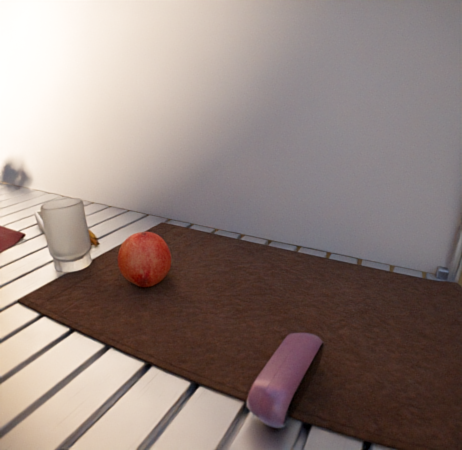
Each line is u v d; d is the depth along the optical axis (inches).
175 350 16.05
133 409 12.86
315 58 23.28
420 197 22.97
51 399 12.85
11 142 39.89
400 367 15.04
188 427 12.24
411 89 21.25
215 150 28.63
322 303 20.12
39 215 29.47
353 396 13.54
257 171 27.62
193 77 27.55
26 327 17.32
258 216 28.71
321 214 26.42
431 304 19.93
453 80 19.93
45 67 34.09
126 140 32.16
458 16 18.58
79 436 11.82
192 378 14.44
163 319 18.25
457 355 15.38
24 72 35.68
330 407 13.03
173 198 31.77
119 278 21.94
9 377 13.97
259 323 18.25
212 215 30.54
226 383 14.24
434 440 11.15
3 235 26.48
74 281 21.26
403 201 23.56
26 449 10.52
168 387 14.08
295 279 22.68
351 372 14.87
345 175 24.82
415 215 23.45
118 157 33.14
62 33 31.89
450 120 20.74
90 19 30.04
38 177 39.28
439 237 23.11
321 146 24.96
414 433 11.57
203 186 30.08
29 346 15.63
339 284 22.17
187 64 27.42
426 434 11.46
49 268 22.89
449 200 22.16
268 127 26.21
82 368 14.99
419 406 12.79
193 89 27.86
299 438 12.35
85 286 20.81
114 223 31.04
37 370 14.25
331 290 21.48
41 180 39.18
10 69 36.60
